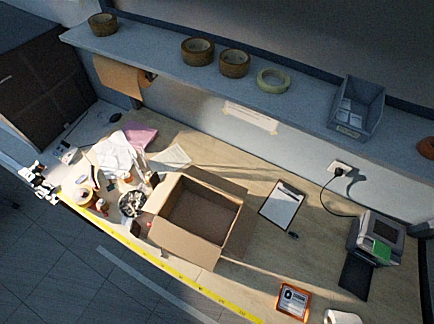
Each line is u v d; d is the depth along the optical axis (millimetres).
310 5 593
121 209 1069
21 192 2040
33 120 1277
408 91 630
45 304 1561
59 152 1385
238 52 678
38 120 1307
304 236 1029
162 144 1296
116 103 1628
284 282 906
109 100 1648
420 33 529
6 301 1571
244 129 1155
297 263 963
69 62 1327
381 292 899
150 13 877
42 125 1345
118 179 1171
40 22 1181
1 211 1934
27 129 1266
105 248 1798
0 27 1138
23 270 1678
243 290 903
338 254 982
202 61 682
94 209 1075
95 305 1568
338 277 929
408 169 511
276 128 1036
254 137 1163
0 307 1553
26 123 1246
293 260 970
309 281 922
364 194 1054
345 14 569
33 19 1198
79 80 1454
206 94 1097
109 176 1143
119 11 866
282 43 719
